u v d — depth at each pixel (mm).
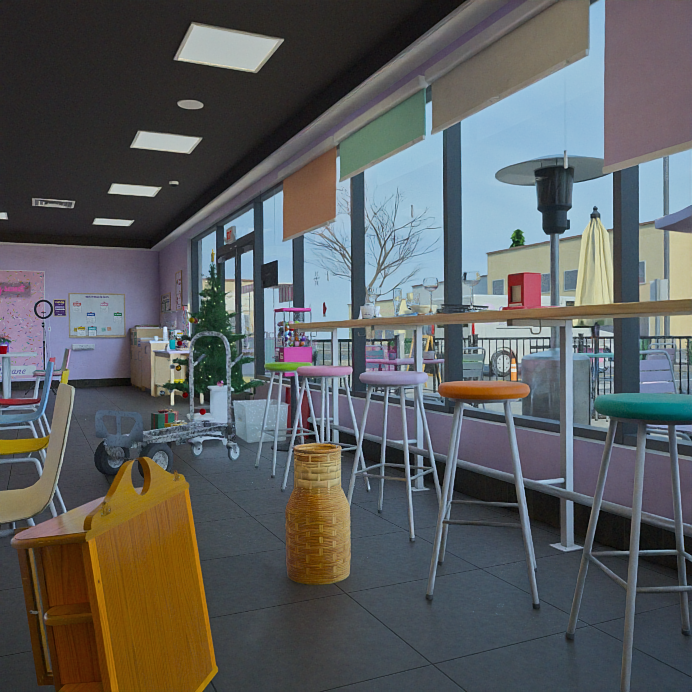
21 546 1400
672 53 2628
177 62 4853
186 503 1829
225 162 7634
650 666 1926
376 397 5230
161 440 4634
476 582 2593
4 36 4411
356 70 4899
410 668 1927
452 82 4000
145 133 6517
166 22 4237
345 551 2639
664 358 6949
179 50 4623
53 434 2202
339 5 4040
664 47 2661
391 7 4071
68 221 11363
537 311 2650
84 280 13224
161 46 4584
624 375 3035
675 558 2703
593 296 7544
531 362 4642
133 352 13120
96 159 7455
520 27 3438
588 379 4624
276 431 4604
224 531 3307
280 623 2238
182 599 1722
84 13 4110
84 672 1470
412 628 2190
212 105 5758
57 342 13029
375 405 5093
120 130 6425
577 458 3196
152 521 1639
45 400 4136
